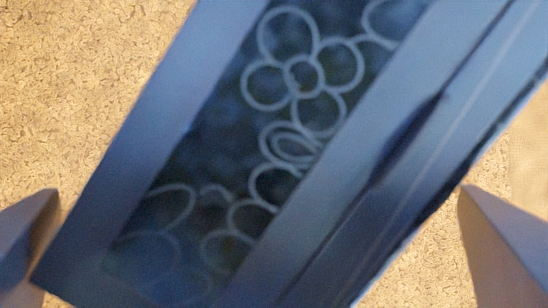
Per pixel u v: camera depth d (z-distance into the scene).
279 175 0.105
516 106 0.101
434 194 0.106
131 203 0.108
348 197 0.106
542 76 0.100
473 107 0.100
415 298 0.324
